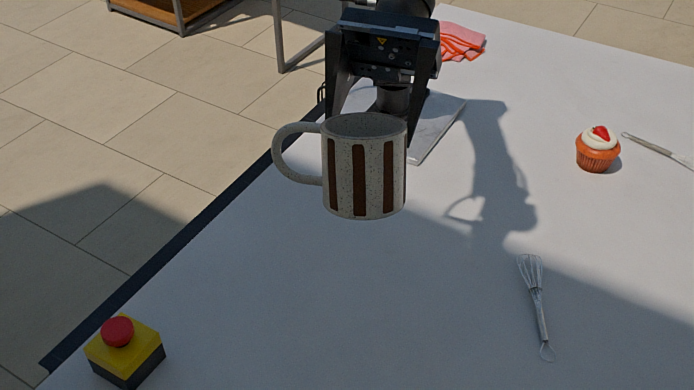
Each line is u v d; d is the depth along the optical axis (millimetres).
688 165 1198
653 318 954
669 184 1161
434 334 936
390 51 680
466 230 1083
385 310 967
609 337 931
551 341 927
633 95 1358
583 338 930
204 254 1048
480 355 911
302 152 1231
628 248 1052
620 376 886
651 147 1225
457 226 1090
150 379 886
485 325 947
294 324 950
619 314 959
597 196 1140
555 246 1056
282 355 912
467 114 1314
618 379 882
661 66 1437
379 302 978
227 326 948
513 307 970
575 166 1198
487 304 974
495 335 934
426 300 980
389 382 881
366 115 706
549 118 1303
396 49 674
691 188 1153
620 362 901
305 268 1026
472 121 1297
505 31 1549
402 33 659
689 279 1006
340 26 688
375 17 680
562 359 905
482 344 924
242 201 1136
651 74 1414
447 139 1257
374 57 702
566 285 999
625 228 1084
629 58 1461
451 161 1210
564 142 1248
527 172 1187
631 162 1205
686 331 937
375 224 1094
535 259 1037
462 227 1088
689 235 1072
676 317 955
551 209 1118
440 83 1394
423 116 1286
